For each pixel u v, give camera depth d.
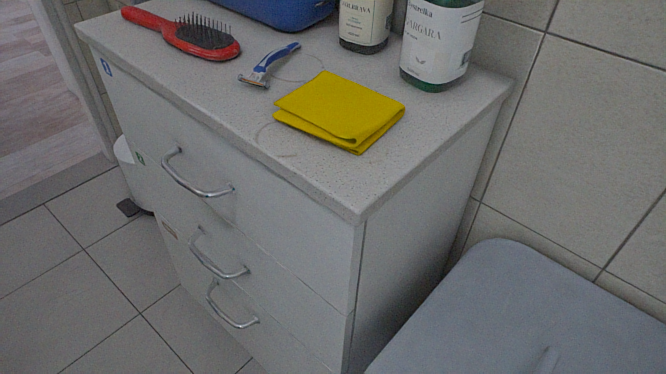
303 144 0.489
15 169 1.670
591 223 0.636
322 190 0.441
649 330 0.621
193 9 0.735
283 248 0.601
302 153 0.478
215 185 0.651
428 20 0.509
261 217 0.597
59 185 1.610
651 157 0.537
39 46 2.348
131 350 1.181
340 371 0.698
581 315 0.635
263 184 0.541
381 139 0.499
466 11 0.496
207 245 0.837
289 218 0.541
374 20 0.597
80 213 1.521
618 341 0.608
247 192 0.586
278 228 0.578
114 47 0.635
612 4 0.484
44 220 1.496
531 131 0.625
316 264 0.556
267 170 0.515
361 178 0.452
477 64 0.629
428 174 0.540
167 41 0.637
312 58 0.627
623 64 0.507
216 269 0.739
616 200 0.594
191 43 0.611
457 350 0.593
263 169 0.521
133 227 1.483
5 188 1.598
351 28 0.616
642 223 0.587
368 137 0.486
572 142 0.594
